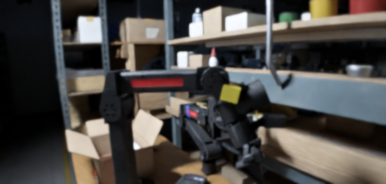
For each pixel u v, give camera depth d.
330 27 0.616
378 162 0.491
